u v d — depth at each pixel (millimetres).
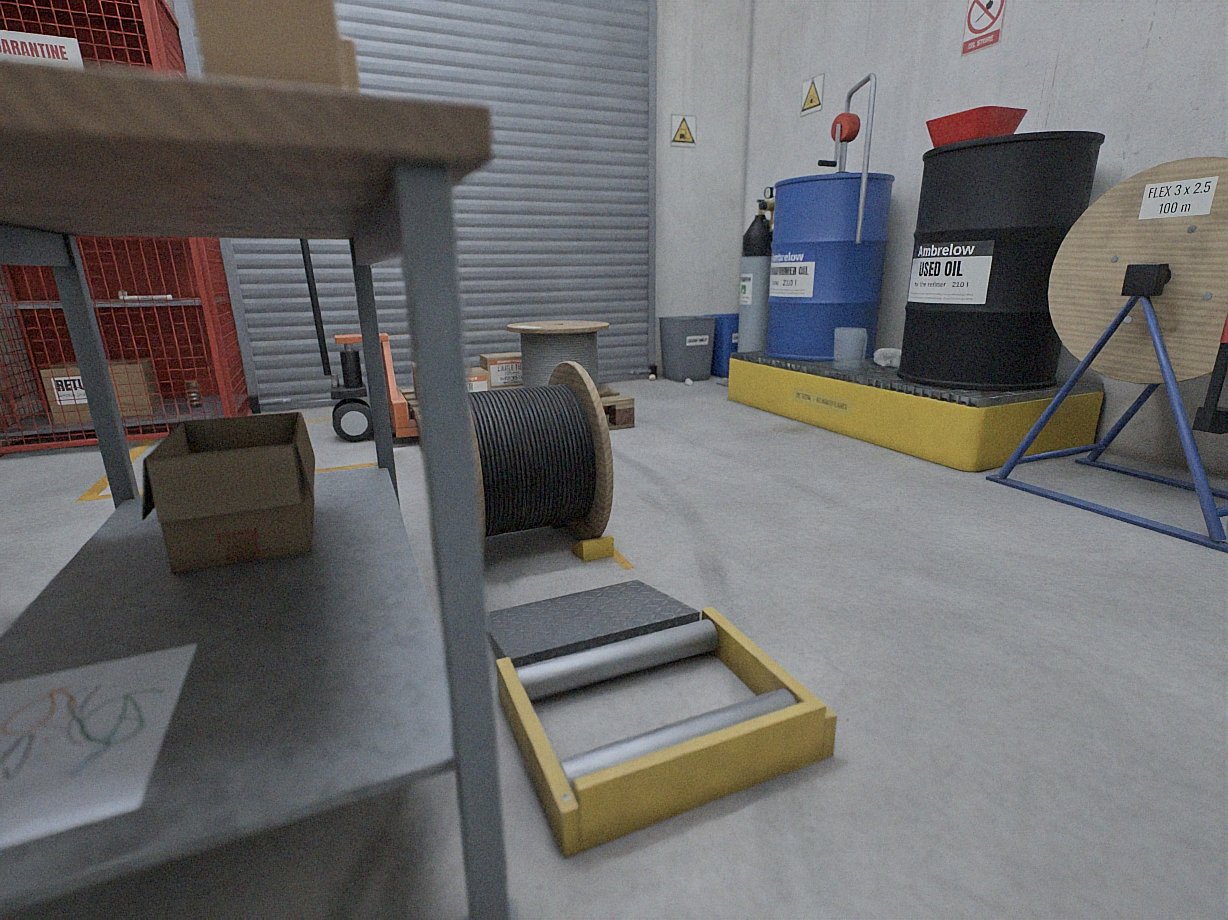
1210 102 2153
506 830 870
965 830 862
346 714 718
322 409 3607
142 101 396
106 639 877
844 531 1832
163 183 584
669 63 4048
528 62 3688
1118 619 1365
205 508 1037
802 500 2081
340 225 1092
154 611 948
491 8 3556
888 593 1482
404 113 453
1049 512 1952
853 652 1257
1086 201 2286
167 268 3283
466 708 619
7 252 1037
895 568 1604
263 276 3414
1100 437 2578
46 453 2781
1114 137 2411
